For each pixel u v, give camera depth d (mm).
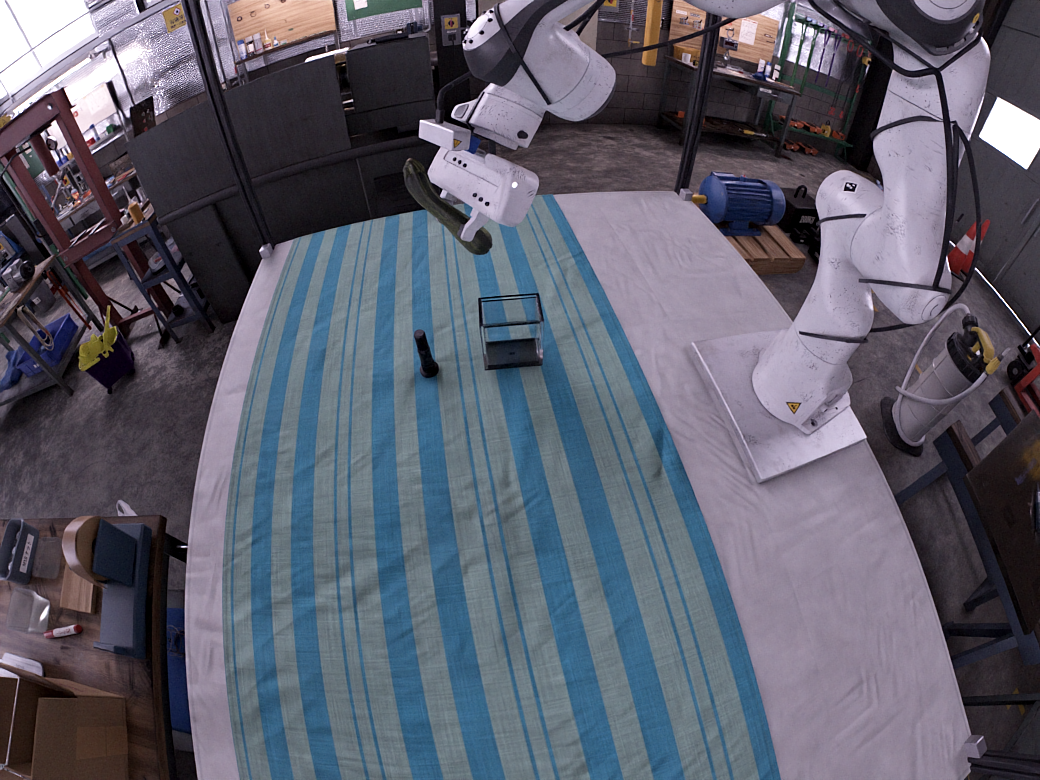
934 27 123
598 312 768
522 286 810
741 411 621
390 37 1198
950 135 159
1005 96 1597
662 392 661
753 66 3241
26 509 1123
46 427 1490
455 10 2320
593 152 3236
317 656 408
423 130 443
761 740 333
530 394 657
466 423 625
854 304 438
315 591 462
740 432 598
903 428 1488
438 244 902
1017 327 2263
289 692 371
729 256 901
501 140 460
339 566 487
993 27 1281
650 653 426
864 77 2975
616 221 968
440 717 377
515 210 466
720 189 2064
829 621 421
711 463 584
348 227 969
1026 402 1558
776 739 330
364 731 354
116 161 2039
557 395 656
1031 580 491
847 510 521
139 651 352
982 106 1938
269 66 2435
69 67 1187
